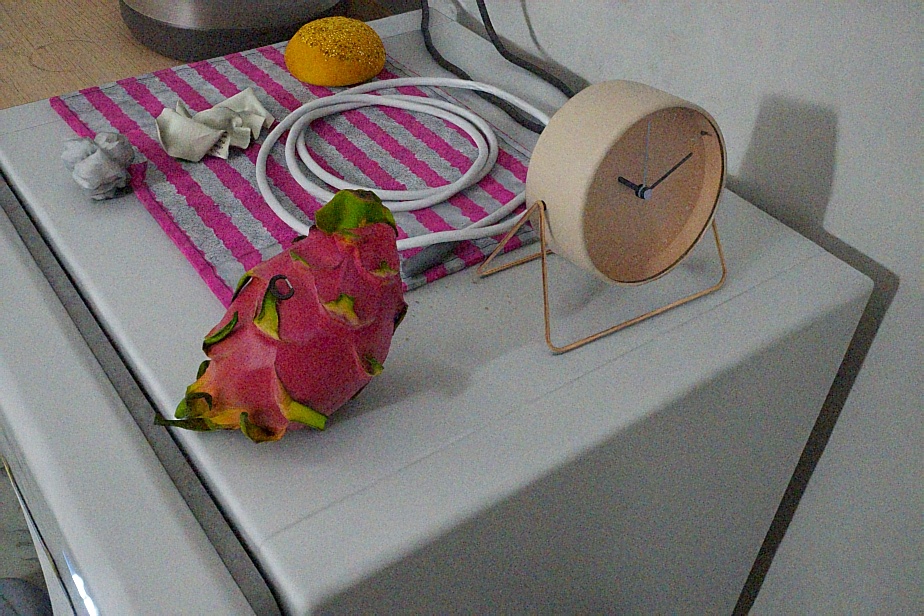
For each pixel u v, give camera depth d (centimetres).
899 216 57.2
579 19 73.9
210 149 61.0
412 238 53.3
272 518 40.4
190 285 52.1
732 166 66.6
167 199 57.4
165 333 49.0
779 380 54.9
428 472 42.8
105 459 42.9
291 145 61.4
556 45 77.3
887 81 54.7
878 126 56.2
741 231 58.9
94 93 67.2
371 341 40.9
